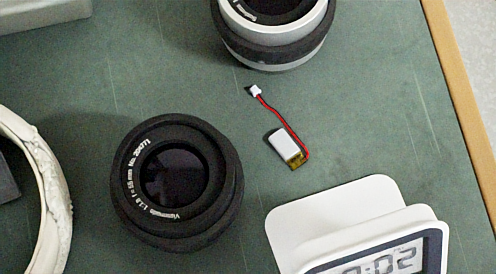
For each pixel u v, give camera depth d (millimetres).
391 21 527
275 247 481
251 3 481
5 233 493
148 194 448
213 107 513
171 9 535
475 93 1428
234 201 453
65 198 479
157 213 441
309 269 407
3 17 512
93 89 520
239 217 491
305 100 513
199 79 519
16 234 493
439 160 498
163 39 529
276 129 507
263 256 484
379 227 415
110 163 505
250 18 475
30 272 459
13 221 495
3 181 491
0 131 503
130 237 490
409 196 492
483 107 1420
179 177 448
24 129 484
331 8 487
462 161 497
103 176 502
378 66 518
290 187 496
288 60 495
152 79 521
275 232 484
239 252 485
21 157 508
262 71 517
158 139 454
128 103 516
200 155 454
